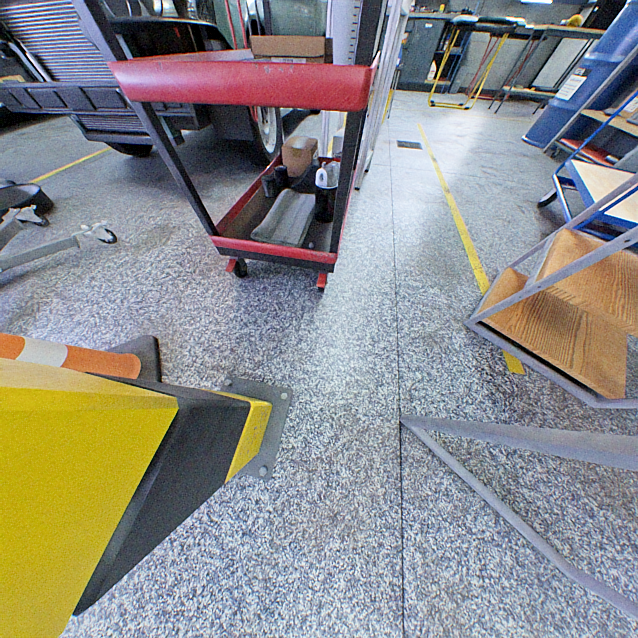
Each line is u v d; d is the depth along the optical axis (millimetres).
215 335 631
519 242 947
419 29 3015
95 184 1235
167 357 587
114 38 256
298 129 1975
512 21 2088
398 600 339
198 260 829
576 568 338
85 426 82
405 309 702
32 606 72
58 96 766
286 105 276
